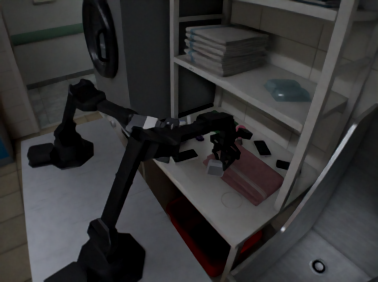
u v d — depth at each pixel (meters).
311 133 0.648
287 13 0.919
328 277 0.944
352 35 0.748
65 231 0.757
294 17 0.903
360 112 0.815
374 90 0.749
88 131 1.223
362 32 0.716
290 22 0.926
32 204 0.834
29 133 2.660
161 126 0.685
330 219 1.042
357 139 0.754
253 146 1.177
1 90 2.254
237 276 0.688
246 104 1.304
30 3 3.055
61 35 3.526
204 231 1.540
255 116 1.278
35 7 3.120
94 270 0.593
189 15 1.107
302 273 0.966
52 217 0.797
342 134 0.883
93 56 1.323
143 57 1.083
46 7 3.208
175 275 0.664
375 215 0.849
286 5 0.574
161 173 1.568
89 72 4.127
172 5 0.970
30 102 2.518
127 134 1.356
